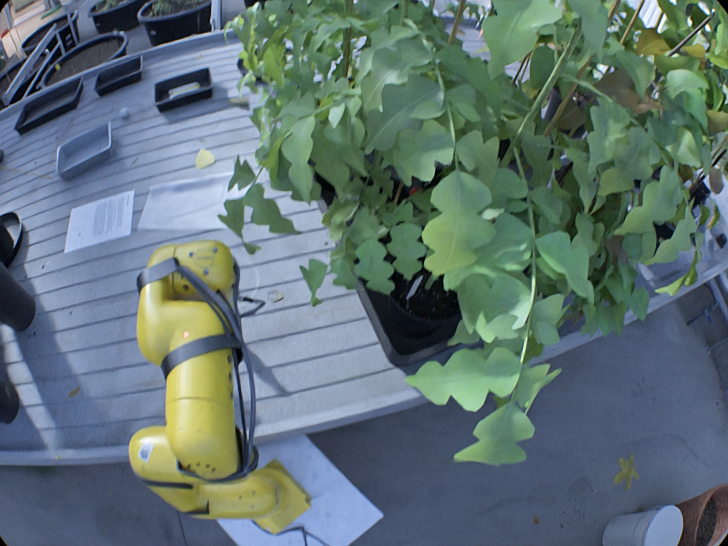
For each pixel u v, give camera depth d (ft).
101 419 2.342
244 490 1.828
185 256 1.549
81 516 3.680
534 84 1.518
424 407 5.062
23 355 2.454
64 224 3.139
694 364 5.559
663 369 5.492
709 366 5.546
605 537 4.007
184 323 1.367
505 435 1.034
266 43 1.759
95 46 7.741
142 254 3.052
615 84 1.148
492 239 1.130
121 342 2.671
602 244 1.592
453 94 1.041
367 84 1.156
